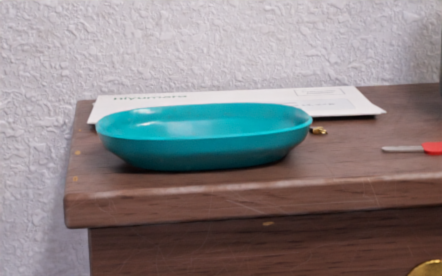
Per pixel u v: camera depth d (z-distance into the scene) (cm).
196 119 65.7
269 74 84.5
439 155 60.2
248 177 56.5
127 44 82.5
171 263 57.0
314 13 83.8
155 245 56.6
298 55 84.5
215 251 57.1
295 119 63.3
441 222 58.4
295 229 57.4
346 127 68.6
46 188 84.6
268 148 57.5
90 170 59.1
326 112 71.3
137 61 82.9
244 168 58.5
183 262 57.0
